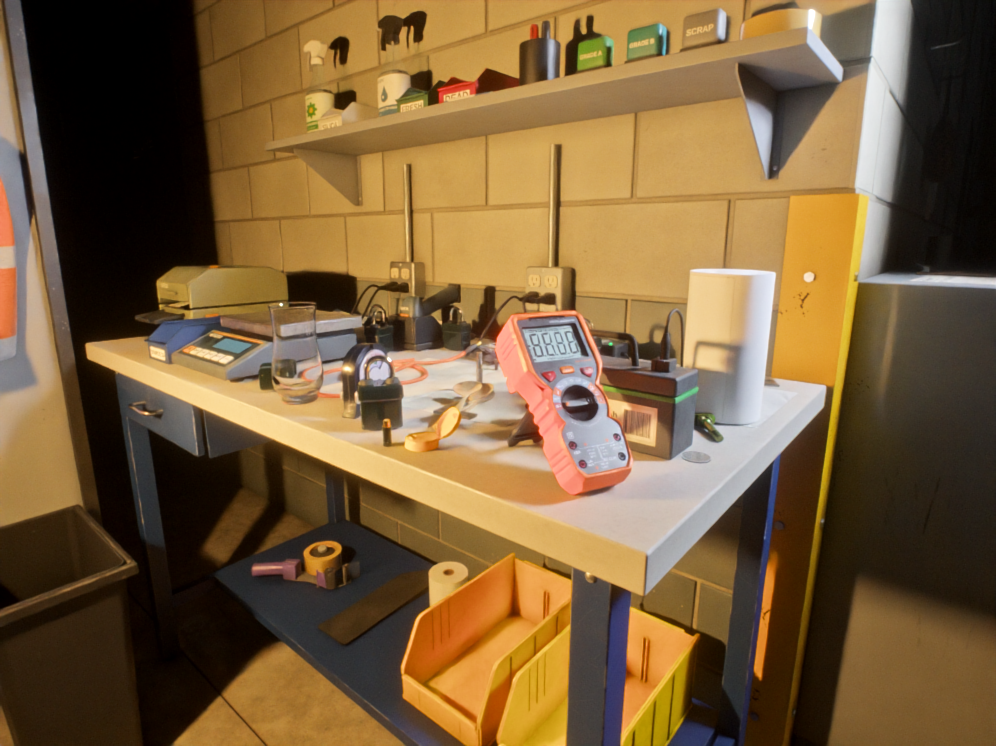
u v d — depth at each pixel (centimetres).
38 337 132.1
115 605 111.5
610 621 53.7
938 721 106.9
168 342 113.4
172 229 274.5
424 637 120.9
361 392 72.1
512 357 59.4
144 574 197.9
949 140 171.6
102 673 111.8
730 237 108.4
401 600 150.5
